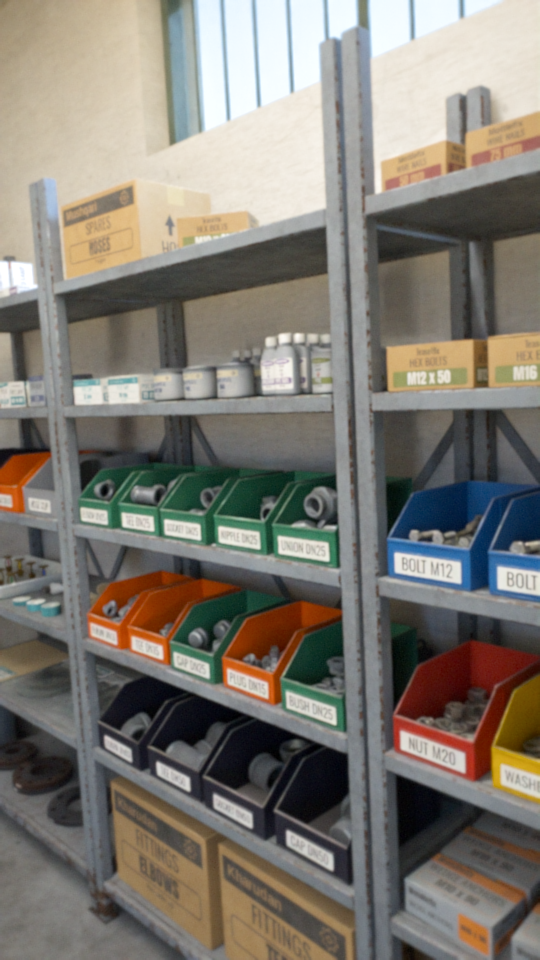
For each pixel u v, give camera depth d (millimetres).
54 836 2245
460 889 1264
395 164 1136
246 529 1457
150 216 1643
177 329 2106
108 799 2398
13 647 2791
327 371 1284
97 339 2468
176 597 1906
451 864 1330
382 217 1196
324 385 1289
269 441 1951
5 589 2360
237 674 1531
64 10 2377
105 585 2299
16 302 1972
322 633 1509
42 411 1943
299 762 1587
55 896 2152
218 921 1755
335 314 1216
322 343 1533
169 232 1683
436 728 1190
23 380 2807
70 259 1812
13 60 2635
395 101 1563
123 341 2365
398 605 1716
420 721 1258
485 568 1138
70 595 1960
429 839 1507
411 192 1088
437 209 1166
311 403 1276
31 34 2531
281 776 1550
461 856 1351
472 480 1502
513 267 1424
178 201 1698
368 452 1201
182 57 2202
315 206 1748
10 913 2091
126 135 2226
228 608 1797
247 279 1797
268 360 1427
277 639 1669
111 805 2361
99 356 2472
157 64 2183
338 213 1187
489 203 1144
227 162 1938
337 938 1431
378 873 1296
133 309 2248
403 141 1561
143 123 2163
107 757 1922
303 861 1456
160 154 2125
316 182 1738
